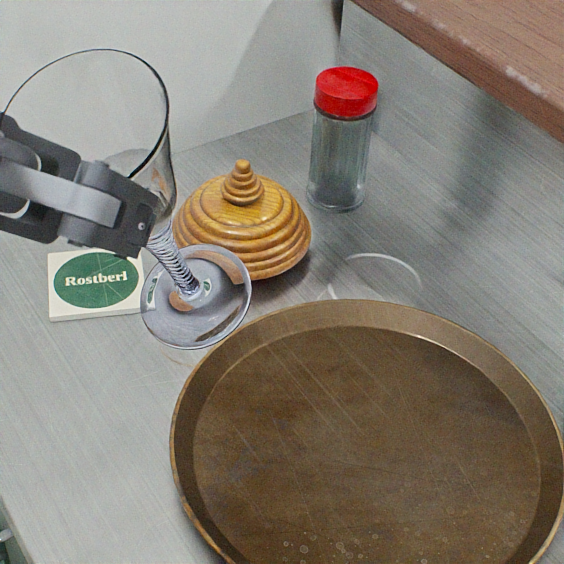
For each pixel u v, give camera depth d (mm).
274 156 1133
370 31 1114
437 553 735
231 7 1082
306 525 749
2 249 985
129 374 864
